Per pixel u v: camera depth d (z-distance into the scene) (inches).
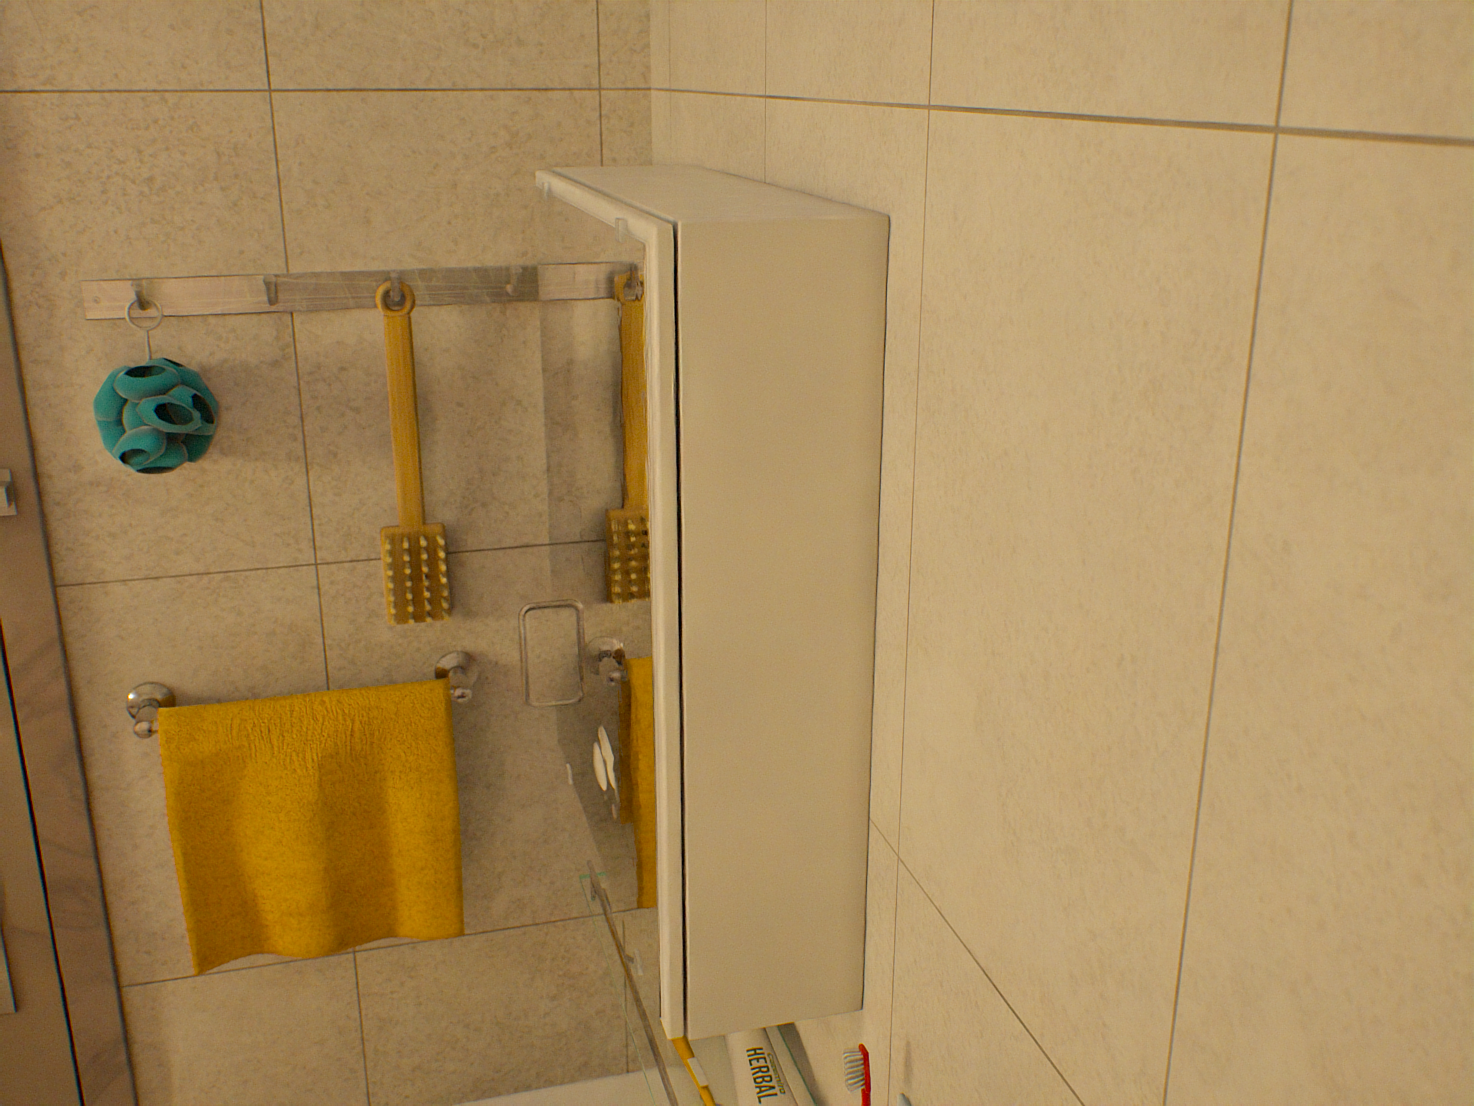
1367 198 17.65
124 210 50.87
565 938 64.88
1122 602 24.14
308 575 56.64
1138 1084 25.02
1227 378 20.75
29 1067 59.27
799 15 37.37
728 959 37.61
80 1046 59.59
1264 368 19.90
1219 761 21.78
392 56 51.67
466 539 57.92
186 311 52.30
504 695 60.45
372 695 55.98
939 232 30.03
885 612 35.04
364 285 53.69
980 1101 31.92
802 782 36.55
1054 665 26.71
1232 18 19.92
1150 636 23.38
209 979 60.82
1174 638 22.69
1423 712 17.48
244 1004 61.61
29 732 55.06
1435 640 17.18
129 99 49.84
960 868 31.88
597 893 52.81
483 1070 65.86
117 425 51.31
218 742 54.33
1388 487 17.73
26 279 50.71
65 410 52.38
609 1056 67.49
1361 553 18.31
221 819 55.52
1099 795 25.48
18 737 55.25
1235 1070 22.08
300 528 55.99
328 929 57.56
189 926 55.87
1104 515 24.47
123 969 59.64
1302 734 19.79
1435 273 16.68
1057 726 26.81
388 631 58.23
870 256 32.73
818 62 36.28
